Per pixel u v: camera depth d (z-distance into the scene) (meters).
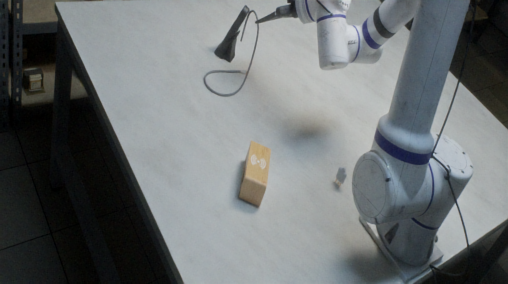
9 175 2.130
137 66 1.678
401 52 2.510
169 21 1.929
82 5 1.791
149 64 1.709
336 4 1.533
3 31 2.008
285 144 1.691
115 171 2.348
